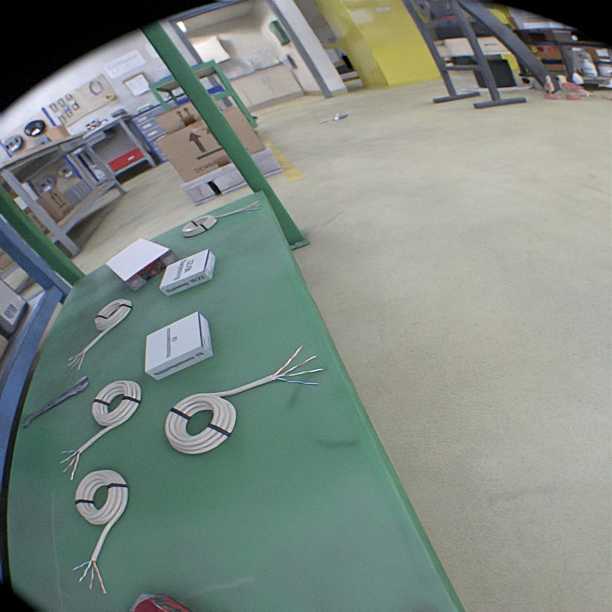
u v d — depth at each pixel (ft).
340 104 9.438
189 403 1.225
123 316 1.889
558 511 1.223
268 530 0.882
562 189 2.703
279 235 1.968
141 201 7.033
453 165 3.534
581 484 1.266
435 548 1.274
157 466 1.131
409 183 3.444
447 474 1.490
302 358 1.278
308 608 0.694
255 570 0.801
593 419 1.437
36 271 2.946
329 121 7.295
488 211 2.722
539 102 5.162
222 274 1.855
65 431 1.409
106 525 0.985
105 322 1.858
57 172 10.537
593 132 3.566
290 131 7.586
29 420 1.551
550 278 2.062
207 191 4.881
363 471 0.938
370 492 0.891
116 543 0.943
